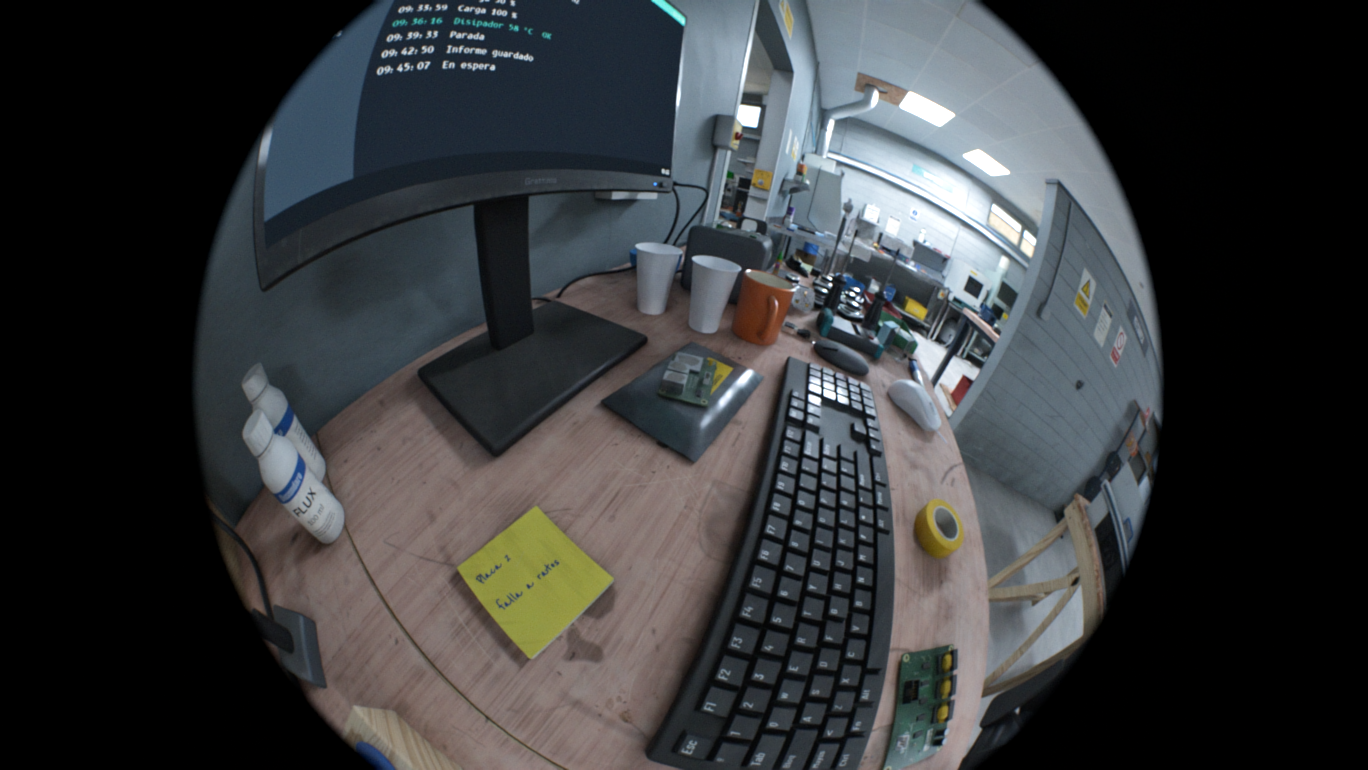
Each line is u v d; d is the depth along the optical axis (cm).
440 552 14.2
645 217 67.4
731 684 10.2
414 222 22.4
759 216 194.6
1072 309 59.8
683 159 69.2
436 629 9.9
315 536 8.3
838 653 11.2
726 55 55.7
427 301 28.9
